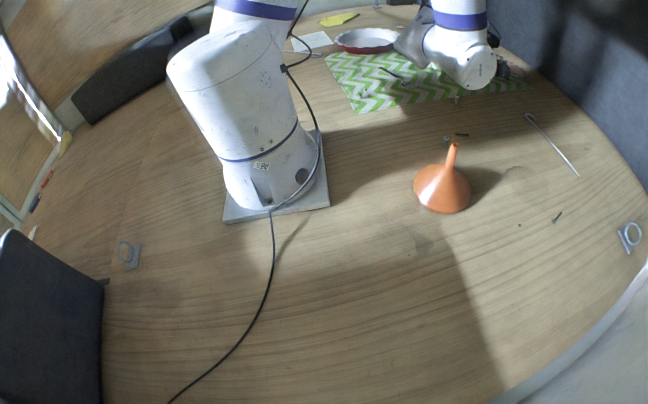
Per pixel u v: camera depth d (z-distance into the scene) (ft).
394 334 1.016
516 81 1.938
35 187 3.370
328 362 0.997
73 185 2.579
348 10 4.144
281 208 1.458
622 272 0.743
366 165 1.601
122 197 1.995
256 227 1.486
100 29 2.977
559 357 0.746
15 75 2.101
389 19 3.425
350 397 0.887
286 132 1.221
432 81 2.062
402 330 1.019
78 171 2.791
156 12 3.309
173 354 1.098
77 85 3.685
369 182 1.520
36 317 0.658
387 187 1.475
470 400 0.752
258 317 1.173
